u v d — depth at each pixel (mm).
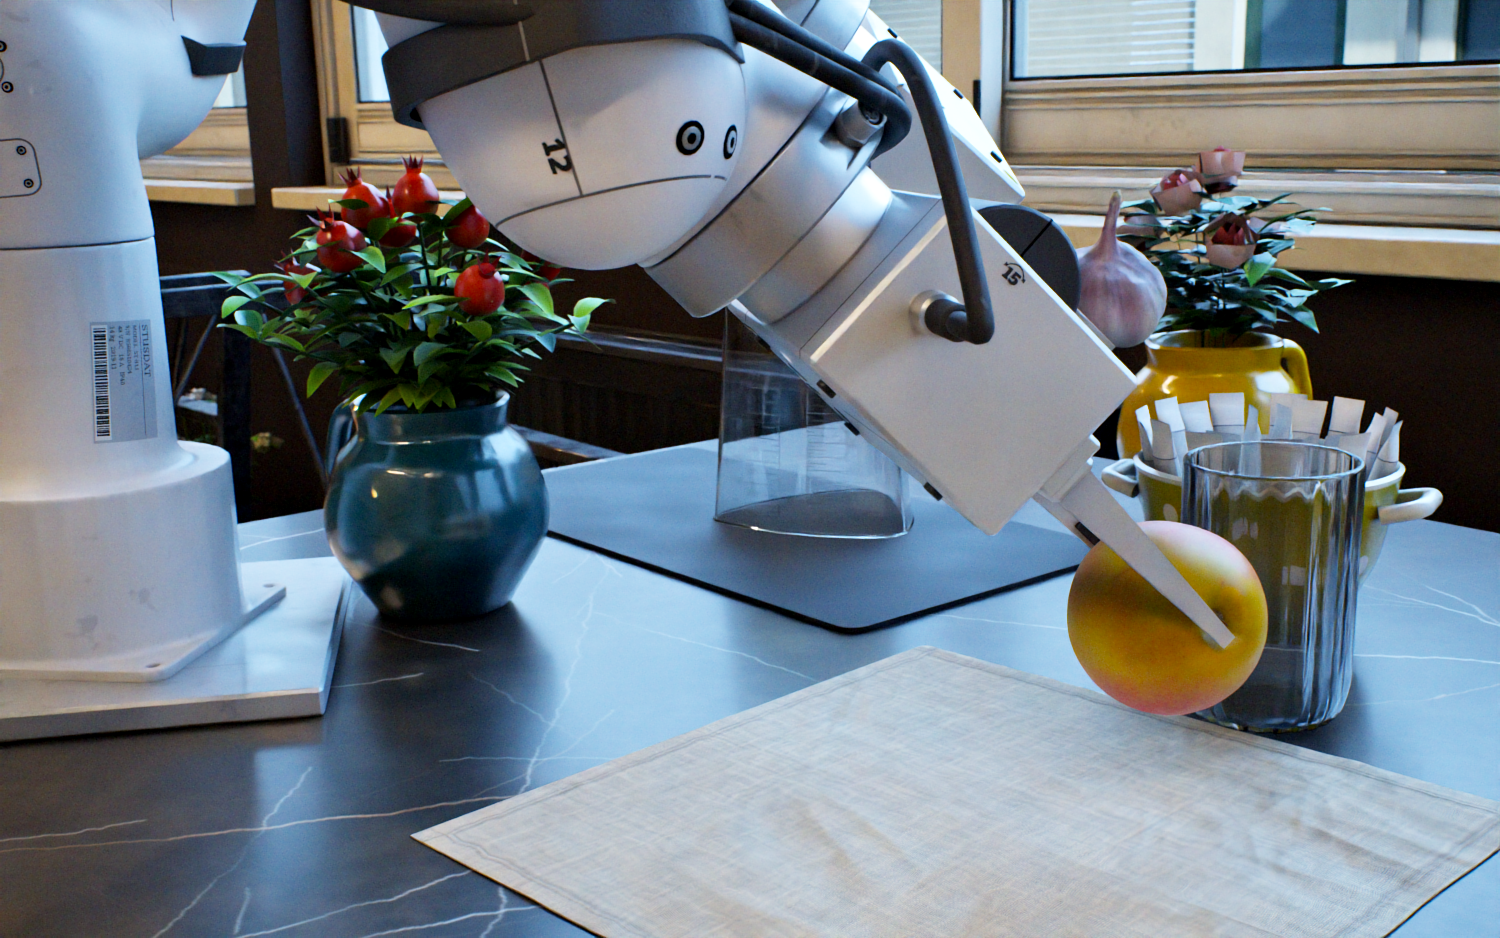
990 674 685
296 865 529
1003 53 1654
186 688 659
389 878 518
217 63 762
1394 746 602
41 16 645
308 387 746
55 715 639
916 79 395
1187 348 874
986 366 416
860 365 410
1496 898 487
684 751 612
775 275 450
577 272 2070
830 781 581
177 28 744
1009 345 416
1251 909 482
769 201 428
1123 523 465
